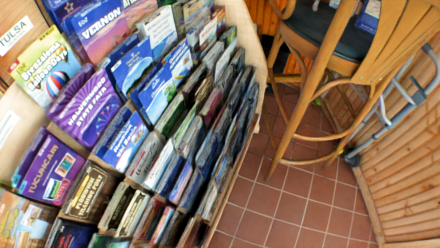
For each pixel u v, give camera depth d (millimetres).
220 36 579
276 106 1241
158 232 363
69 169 224
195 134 479
